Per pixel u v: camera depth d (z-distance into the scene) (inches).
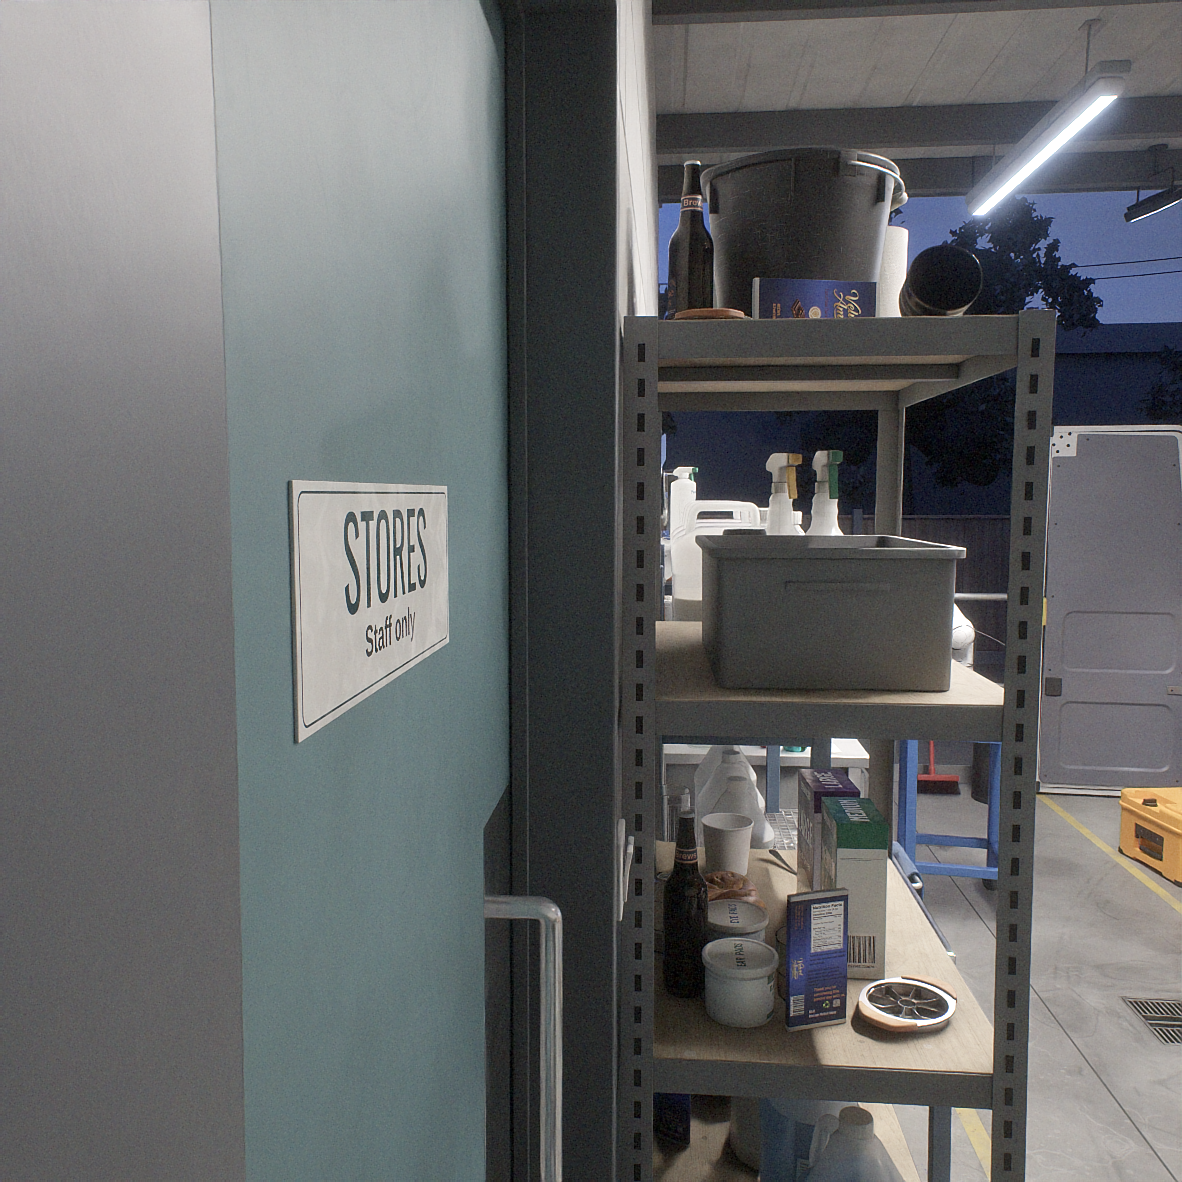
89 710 3.65
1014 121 143.89
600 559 40.34
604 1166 42.57
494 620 37.06
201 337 4.49
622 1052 48.27
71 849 3.55
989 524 521.15
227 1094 4.84
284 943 16.95
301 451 17.48
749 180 56.29
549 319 39.65
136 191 3.95
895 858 98.50
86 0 3.63
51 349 3.41
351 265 20.18
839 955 51.08
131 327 3.91
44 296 3.38
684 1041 49.69
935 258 48.18
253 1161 15.85
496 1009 38.12
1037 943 148.59
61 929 3.50
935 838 168.82
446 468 28.86
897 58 129.09
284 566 16.75
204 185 4.52
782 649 48.83
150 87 4.06
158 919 4.16
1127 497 213.35
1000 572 522.62
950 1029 51.02
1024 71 133.50
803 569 48.39
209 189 4.57
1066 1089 112.73
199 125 4.47
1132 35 123.77
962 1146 102.78
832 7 105.58
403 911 24.58
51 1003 3.46
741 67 131.98
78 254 3.57
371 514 21.33
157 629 4.12
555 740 41.12
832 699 46.76
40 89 3.37
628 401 45.56
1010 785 45.89
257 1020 15.89
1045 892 167.48
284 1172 17.15
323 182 18.56
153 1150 4.16
